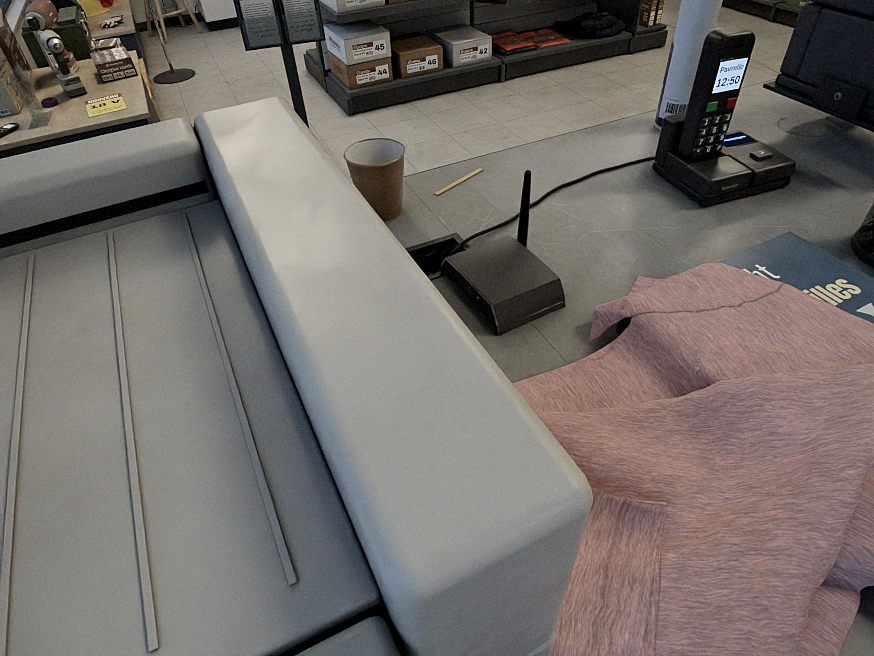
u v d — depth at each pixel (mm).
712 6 664
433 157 2721
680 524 339
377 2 2855
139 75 2556
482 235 609
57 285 303
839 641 296
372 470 164
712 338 430
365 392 186
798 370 390
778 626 284
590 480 363
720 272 487
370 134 2943
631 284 538
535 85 3354
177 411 235
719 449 371
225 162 315
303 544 190
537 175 700
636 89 3250
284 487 206
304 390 196
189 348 263
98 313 284
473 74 3304
